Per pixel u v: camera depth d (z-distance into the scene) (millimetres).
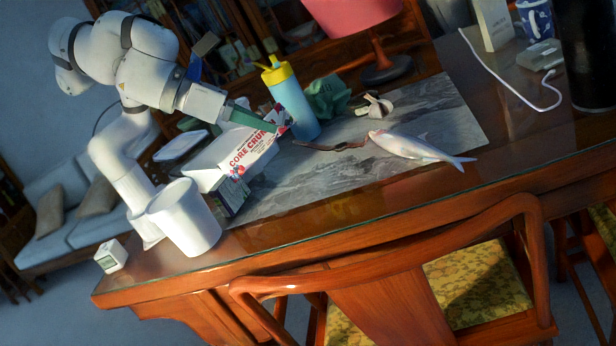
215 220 775
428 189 609
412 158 688
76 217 2709
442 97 844
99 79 586
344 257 699
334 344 875
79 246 2669
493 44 926
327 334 911
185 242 727
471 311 777
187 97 575
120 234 2534
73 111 2959
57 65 644
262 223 756
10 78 2842
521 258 867
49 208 3004
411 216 586
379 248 679
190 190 709
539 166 520
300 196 762
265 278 617
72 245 2677
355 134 885
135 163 863
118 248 869
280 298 821
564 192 578
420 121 797
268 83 901
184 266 749
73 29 581
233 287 652
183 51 2201
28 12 2510
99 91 2836
